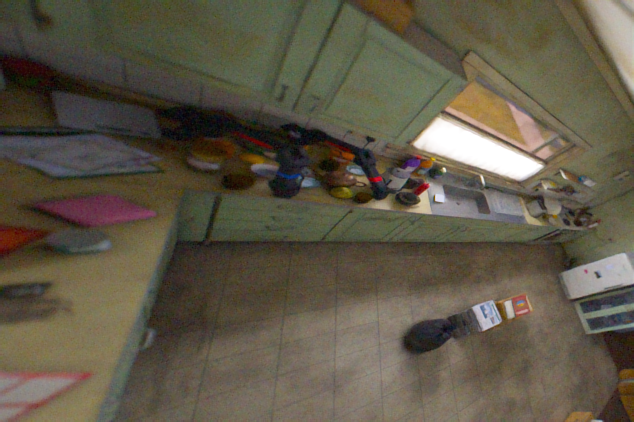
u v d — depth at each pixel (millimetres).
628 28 571
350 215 1457
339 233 1642
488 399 2021
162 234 826
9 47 749
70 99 831
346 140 1437
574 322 3498
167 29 653
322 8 697
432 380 1800
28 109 769
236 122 881
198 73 761
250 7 657
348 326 1616
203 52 718
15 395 543
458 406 1831
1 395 534
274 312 1406
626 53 779
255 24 691
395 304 1899
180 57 714
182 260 1268
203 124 845
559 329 3171
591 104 1733
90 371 625
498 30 1094
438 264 2378
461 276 2499
